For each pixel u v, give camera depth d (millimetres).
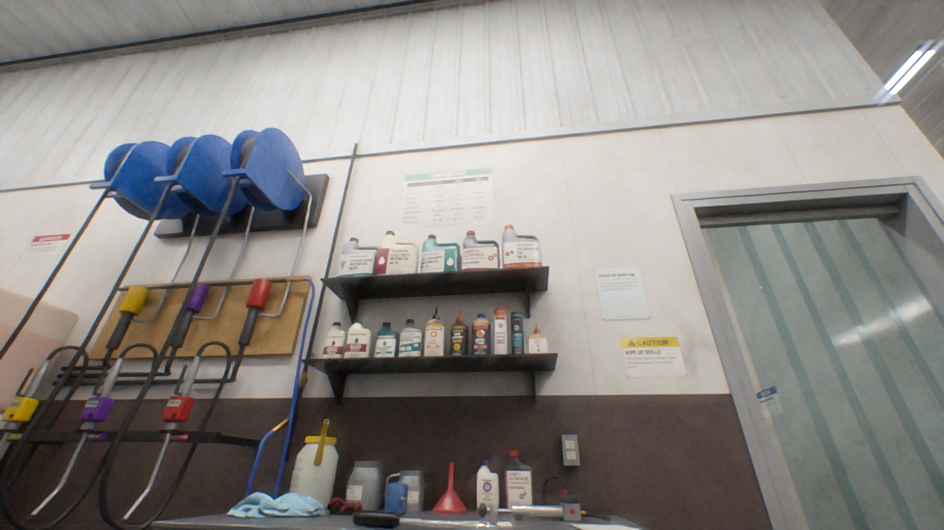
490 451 1582
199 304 2034
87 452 1829
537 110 2530
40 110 3440
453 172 2367
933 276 1778
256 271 2213
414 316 1930
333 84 3003
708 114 2273
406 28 3217
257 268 2223
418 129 2606
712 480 1428
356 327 1764
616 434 1546
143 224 2540
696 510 1391
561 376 1687
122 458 1790
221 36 3594
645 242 1946
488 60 2842
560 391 1657
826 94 2245
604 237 1994
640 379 1634
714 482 1424
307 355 1853
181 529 996
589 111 2456
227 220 2381
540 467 1528
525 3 3171
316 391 1813
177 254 2366
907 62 3077
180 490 1683
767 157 2090
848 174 1968
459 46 2981
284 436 1733
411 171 2424
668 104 2365
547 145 2365
